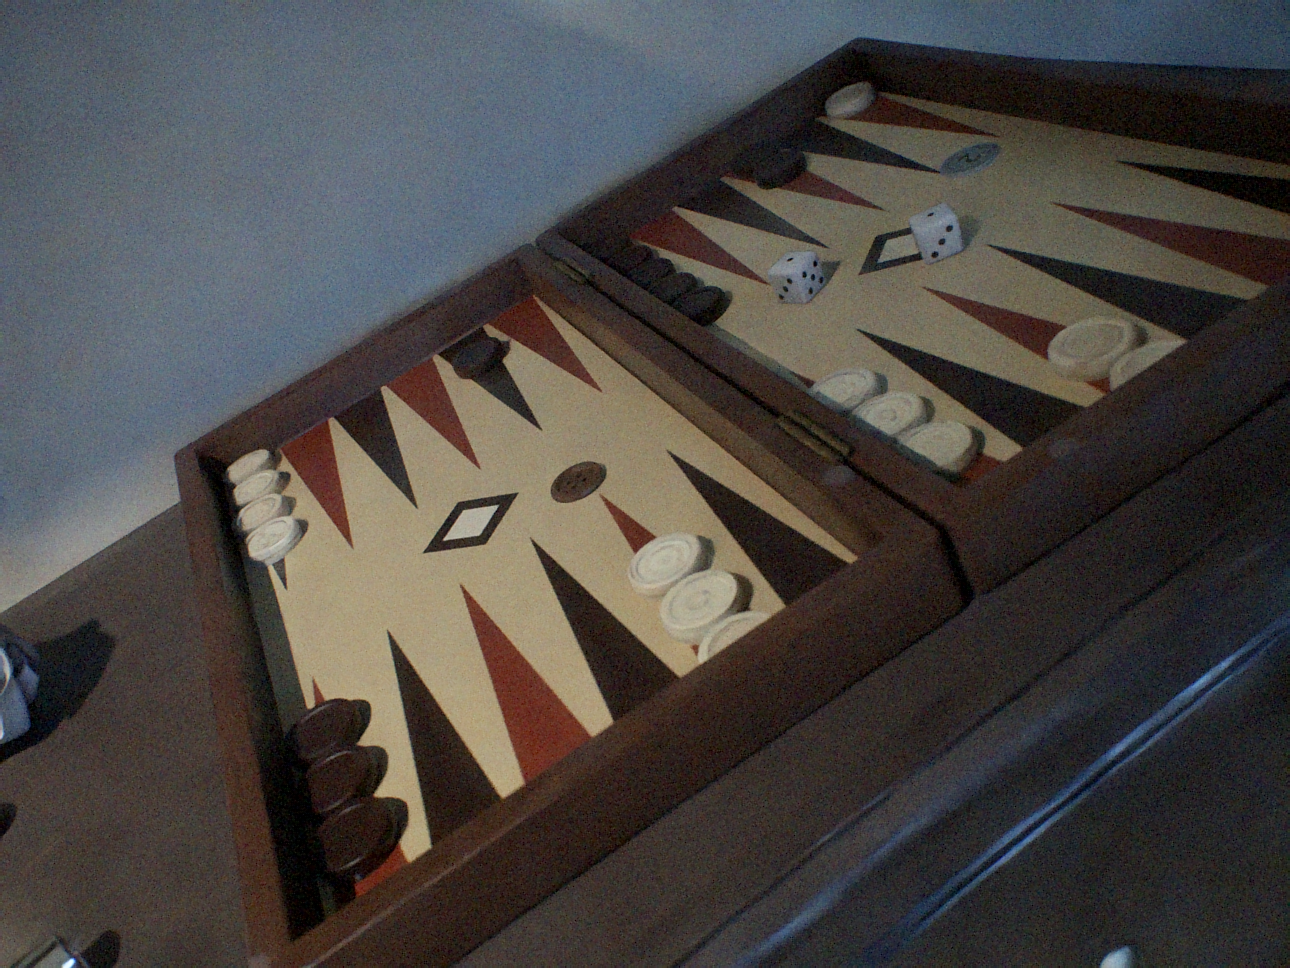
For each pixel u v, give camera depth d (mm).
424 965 299
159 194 571
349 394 591
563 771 298
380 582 449
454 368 560
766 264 520
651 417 460
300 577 478
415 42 596
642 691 341
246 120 576
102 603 550
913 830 286
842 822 286
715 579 356
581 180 657
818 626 304
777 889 283
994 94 533
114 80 548
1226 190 414
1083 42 771
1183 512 318
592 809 300
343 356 588
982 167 501
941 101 572
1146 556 311
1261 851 395
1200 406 324
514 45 617
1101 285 401
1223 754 367
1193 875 383
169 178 570
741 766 313
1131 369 351
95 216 563
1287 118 401
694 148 609
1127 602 302
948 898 333
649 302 490
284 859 326
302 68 578
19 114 537
